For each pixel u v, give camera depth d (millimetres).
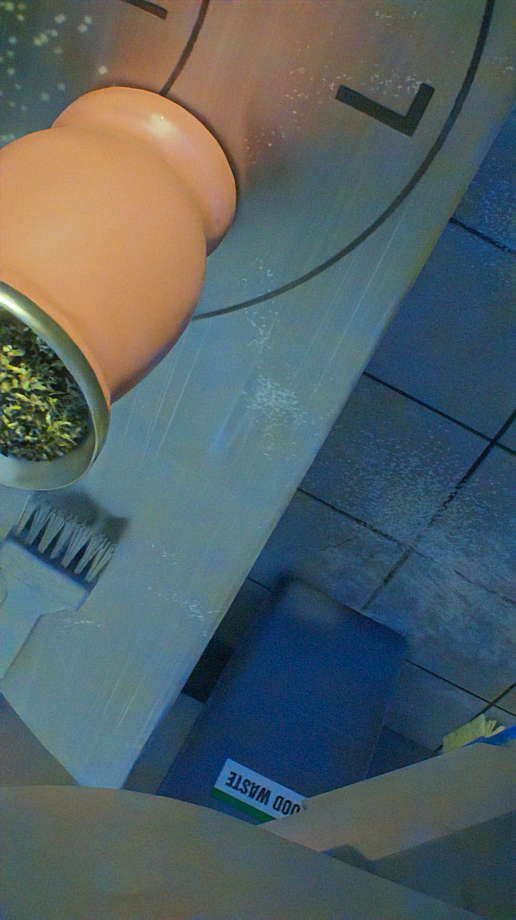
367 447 1657
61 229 301
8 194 306
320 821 94
